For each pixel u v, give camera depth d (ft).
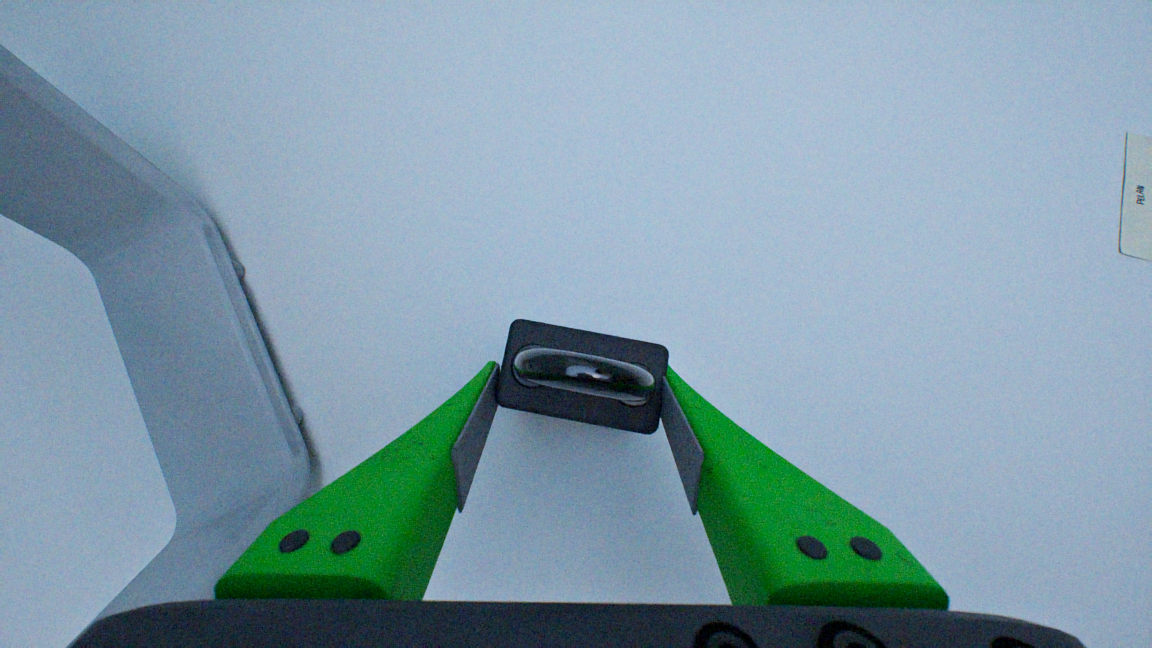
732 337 0.627
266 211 0.654
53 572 0.575
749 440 0.324
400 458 0.301
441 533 0.294
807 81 0.691
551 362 0.357
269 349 0.622
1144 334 0.629
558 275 0.640
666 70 0.694
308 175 0.664
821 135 0.677
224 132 0.674
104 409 0.608
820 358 0.622
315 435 0.603
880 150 0.673
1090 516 0.590
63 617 0.566
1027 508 0.591
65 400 0.610
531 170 0.666
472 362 0.620
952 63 0.697
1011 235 0.652
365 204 0.657
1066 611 0.571
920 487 0.595
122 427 0.604
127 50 0.696
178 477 0.543
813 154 0.672
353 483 0.274
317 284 0.637
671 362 0.621
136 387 0.561
